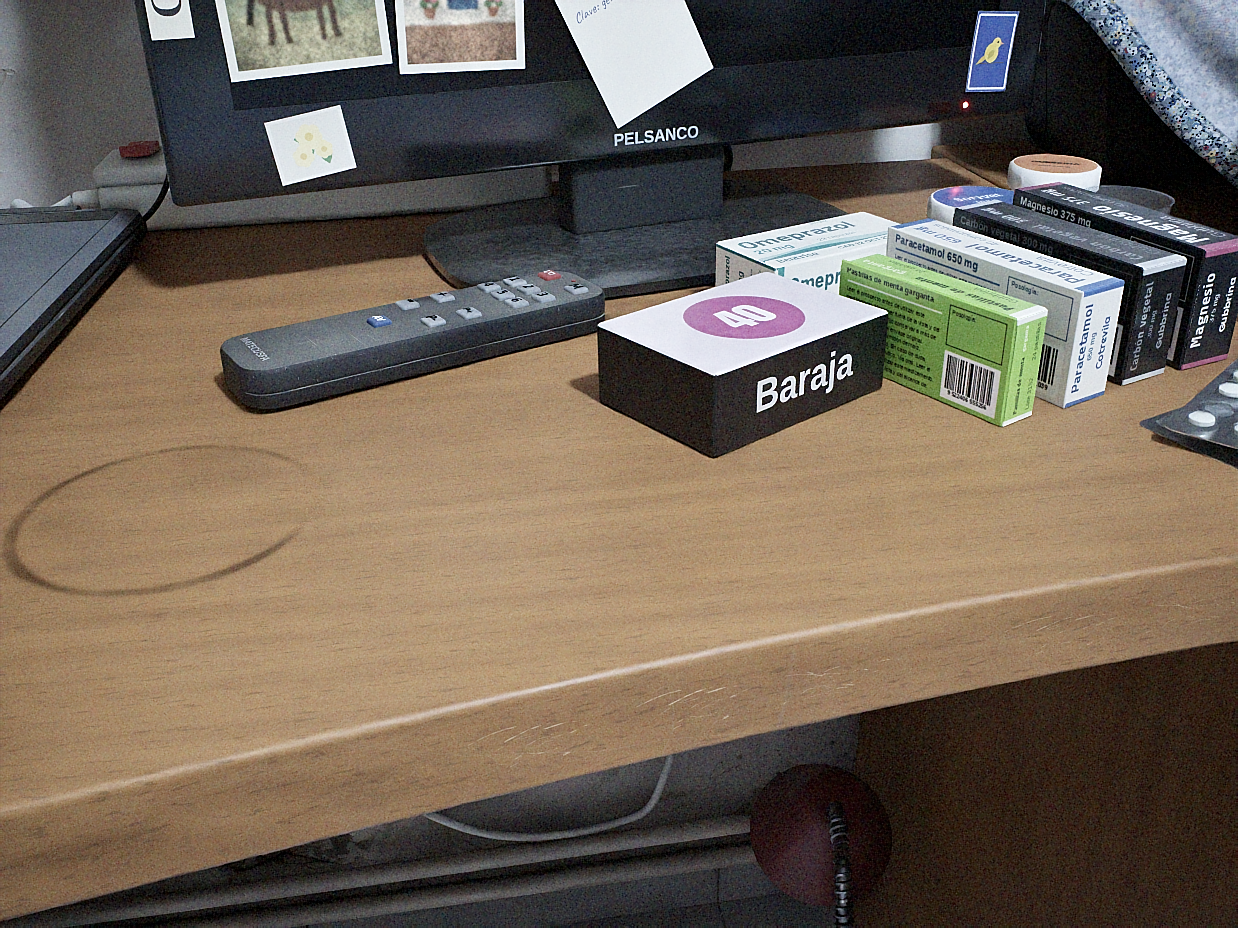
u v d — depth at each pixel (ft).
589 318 1.761
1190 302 1.576
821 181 2.554
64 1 2.436
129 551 1.249
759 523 1.276
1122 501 1.303
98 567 1.222
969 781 2.655
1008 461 1.392
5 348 1.565
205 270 2.090
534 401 1.568
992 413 1.476
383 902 3.562
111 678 1.057
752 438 1.440
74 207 2.161
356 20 1.786
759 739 3.664
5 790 0.931
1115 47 2.206
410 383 1.629
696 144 2.081
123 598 1.170
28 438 1.498
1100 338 1.498
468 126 1.920
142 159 2.290
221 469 1.412
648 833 3.615
